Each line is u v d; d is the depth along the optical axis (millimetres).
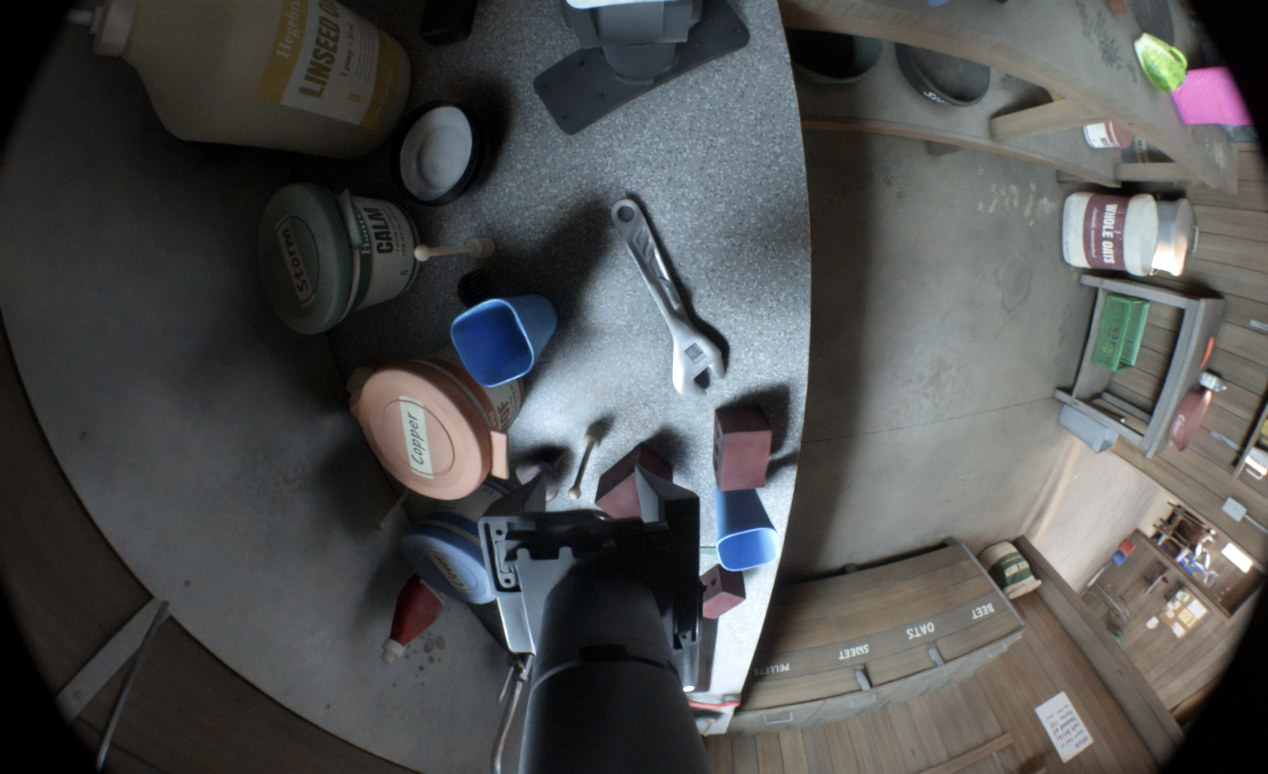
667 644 105
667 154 265
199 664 103
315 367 340
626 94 238
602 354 340
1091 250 692
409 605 357
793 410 345
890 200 976
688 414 357
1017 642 1024
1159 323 543
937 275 1047
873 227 1024
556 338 338
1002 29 175
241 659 146
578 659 85
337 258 198
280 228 192
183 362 167
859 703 1001
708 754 1160
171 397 153
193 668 95
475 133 231
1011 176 821
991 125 557
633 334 330
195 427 175
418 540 308
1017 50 183
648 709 65
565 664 84
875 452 1370
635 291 314
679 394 349
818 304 1158
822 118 668
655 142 262
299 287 211
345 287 215
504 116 259
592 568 138
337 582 309
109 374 92
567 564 137
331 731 197
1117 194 645
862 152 928
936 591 1263
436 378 233
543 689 76
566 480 407
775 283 298
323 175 284
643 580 141
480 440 246
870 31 280
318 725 187
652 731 58
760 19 204
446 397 231
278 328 285
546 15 217
